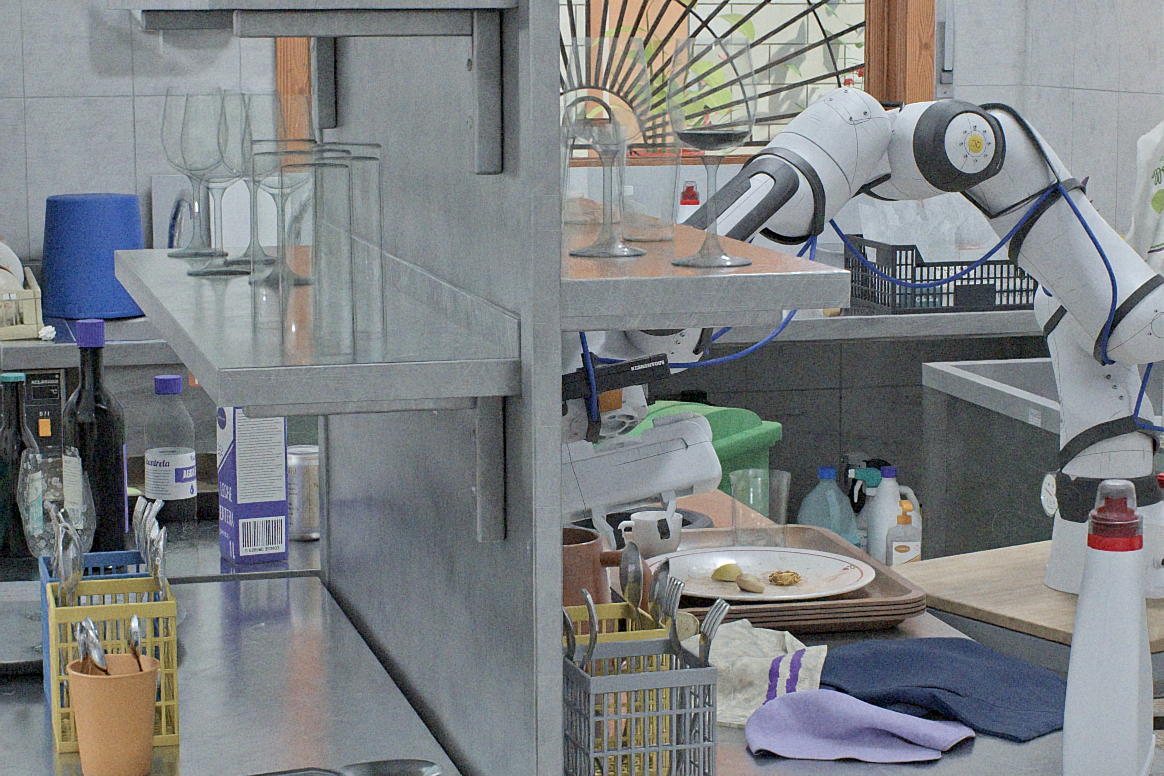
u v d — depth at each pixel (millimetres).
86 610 2391
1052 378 5179
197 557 3258
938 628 2870
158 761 2376
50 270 5895
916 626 2880
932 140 2949
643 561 2499
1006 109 3071
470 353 2087
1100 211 6288
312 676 2676
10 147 6097
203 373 2103
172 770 2348
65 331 5628
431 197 2415
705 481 2805
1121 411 3141
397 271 2555
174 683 2421
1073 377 3181
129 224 5907
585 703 2145
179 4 2174
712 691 2165
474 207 2232
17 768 2356
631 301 2078
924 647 2633
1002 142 3024
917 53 6588
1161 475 3213
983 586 3212
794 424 6662
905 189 3029
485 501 2152
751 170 2881
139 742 2316
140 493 3470
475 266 2237
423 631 2539
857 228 6593
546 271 2011
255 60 6208
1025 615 3058
